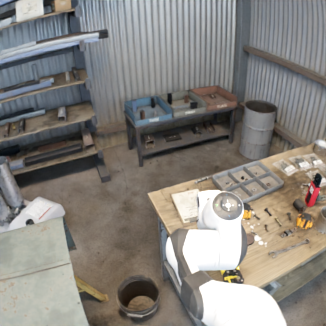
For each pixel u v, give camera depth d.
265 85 3.225
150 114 2.962
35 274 0.881
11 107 2.676
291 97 2.867
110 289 1.867
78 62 2.526
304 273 1.572
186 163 3.107
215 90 3.399
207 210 0.600
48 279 0.869
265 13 2.771
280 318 0.329
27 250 0.974
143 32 2.803
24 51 1.896
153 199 1.413
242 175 1.540
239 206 0.575
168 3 2.697
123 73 2.994
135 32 2.778
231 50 3.340
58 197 2.702
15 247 0.987
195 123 3.567
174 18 2.829
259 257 1.089
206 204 0.618
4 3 1.561
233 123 3.251
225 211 0.568
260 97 3.395
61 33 2.472
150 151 3.057
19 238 1.033
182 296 0.463
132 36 2.780
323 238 1.129
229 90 3.685
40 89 2.148
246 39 3.191
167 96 3.193
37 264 0.918
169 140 3.205
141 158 3.017
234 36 3.221
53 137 3.080
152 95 3.298
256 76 3.352
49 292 0.828
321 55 2.248
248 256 1.098
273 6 2.592
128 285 1.710
